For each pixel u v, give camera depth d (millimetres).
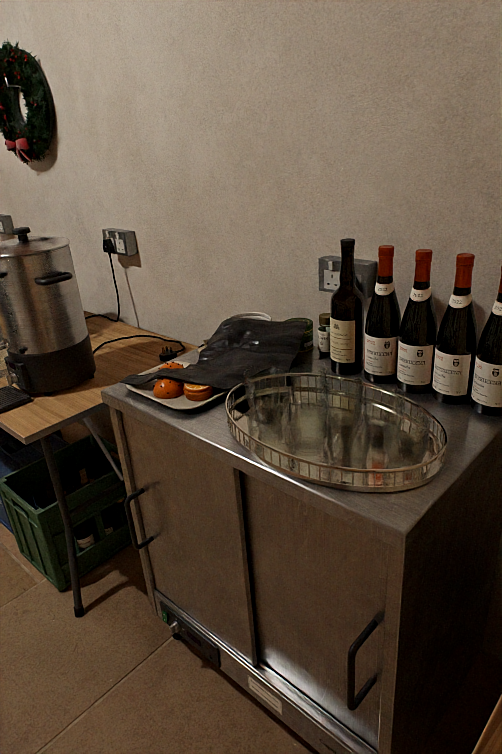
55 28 1846
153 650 1631
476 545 1132
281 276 1553
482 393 1063
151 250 1929
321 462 963
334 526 966
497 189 1078
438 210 1174
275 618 1221
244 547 1173
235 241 1628
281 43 1286
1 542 2116
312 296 1502
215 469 1122
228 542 1193
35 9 1883
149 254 1946
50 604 1817
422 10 1054
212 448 1057
